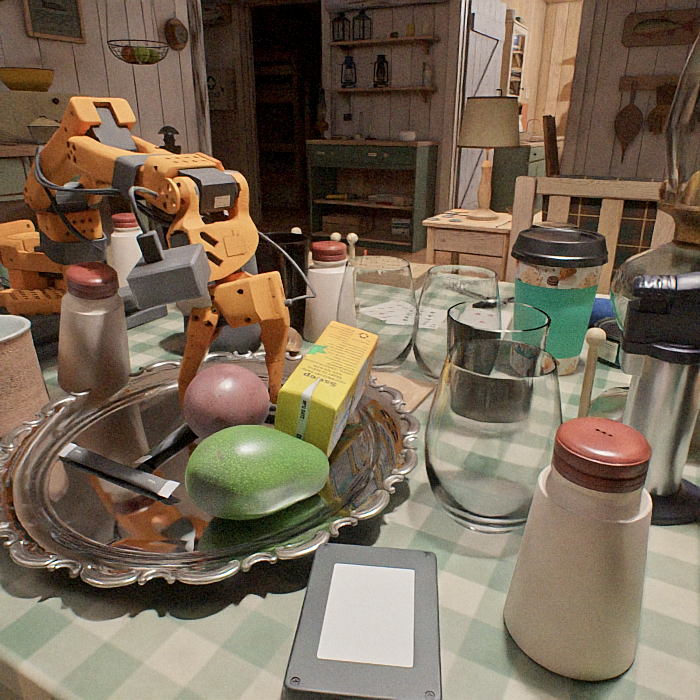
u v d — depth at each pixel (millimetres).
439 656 240
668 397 342
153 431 450
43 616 290
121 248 819
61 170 511
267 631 282
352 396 417
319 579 280
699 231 404
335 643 245
